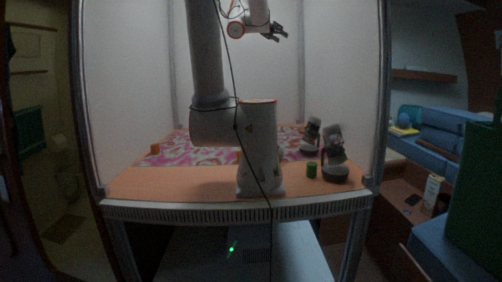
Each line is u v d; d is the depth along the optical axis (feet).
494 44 3.093
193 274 2.973
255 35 4.267
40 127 4.383
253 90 4.500
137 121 2.845
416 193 3.435
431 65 5.102
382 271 3.380
